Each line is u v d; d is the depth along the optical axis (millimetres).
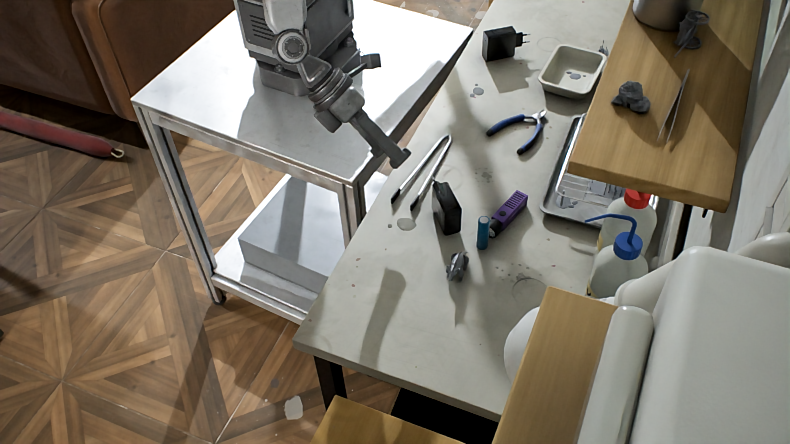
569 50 1480
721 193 700
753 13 894
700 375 176
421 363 1042
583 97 1402
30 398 1917
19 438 1844
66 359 1992
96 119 2652
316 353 1075
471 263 1158
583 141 754
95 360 1987
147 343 2017
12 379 1956
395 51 1622
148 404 1895
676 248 1212
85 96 2398
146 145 2552
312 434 1827
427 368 1037
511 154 1318
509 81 1456
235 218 2313
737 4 908
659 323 195
